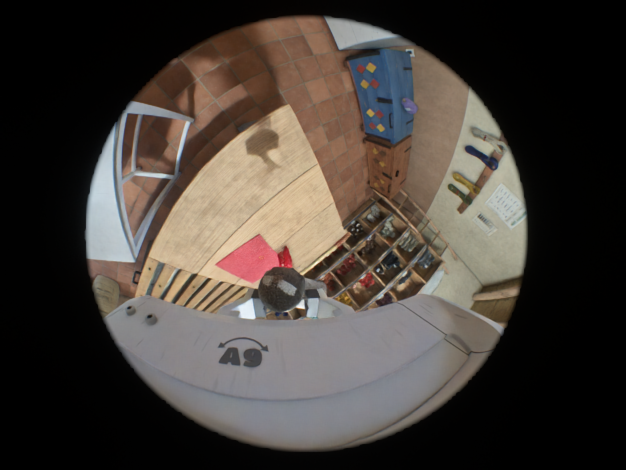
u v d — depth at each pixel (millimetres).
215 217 331
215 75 343
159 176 503
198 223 307
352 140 1282
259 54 343
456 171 850
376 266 1853
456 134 577
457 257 1437
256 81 507
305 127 962
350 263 2246
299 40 316
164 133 416
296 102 756
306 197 470
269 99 656
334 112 947
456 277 1327
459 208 1057
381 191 1806
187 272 378
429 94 501
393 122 788
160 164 525
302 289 79
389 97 601
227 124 652
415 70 383
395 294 1743
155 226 738
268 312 2064
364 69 501
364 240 2005
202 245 357
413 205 1998
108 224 96
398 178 1486
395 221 2062
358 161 1565
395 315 51
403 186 1754
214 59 246
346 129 1143
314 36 299
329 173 1483
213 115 550
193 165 704
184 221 276
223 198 311
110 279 460
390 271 1942
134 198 488
